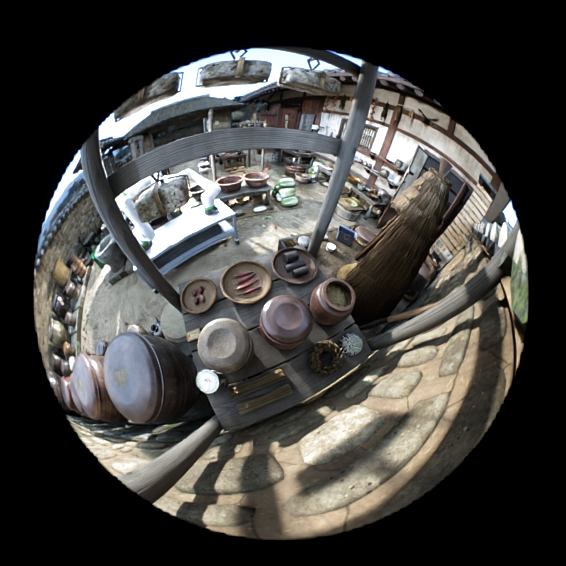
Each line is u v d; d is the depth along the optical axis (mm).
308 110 2258
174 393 488
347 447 173
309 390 477
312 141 307
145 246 1071
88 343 839
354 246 1523
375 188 2388
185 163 4096
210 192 1229
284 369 508
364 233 1522
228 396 437
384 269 740
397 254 653
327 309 472
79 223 1006
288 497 80
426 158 978
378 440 150
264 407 434
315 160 3407
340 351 524
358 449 156
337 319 480
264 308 430
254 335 557
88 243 1275
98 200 115
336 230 1618
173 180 306
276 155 3613
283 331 395
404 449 80
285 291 659
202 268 1615
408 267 661
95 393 236
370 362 675
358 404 345
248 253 1778
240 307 603
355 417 265
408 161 1368
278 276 659
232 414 406
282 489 105
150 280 413
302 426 360
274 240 1927
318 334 583
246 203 2336
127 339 442
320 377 503
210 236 1533
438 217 416
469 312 217
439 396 125
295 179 3141
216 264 1659
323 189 3011
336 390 546
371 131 1563
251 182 1896
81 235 1134
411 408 163
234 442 382
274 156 3648
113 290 1302
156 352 522
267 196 2184
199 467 177
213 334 369
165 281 486
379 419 205
